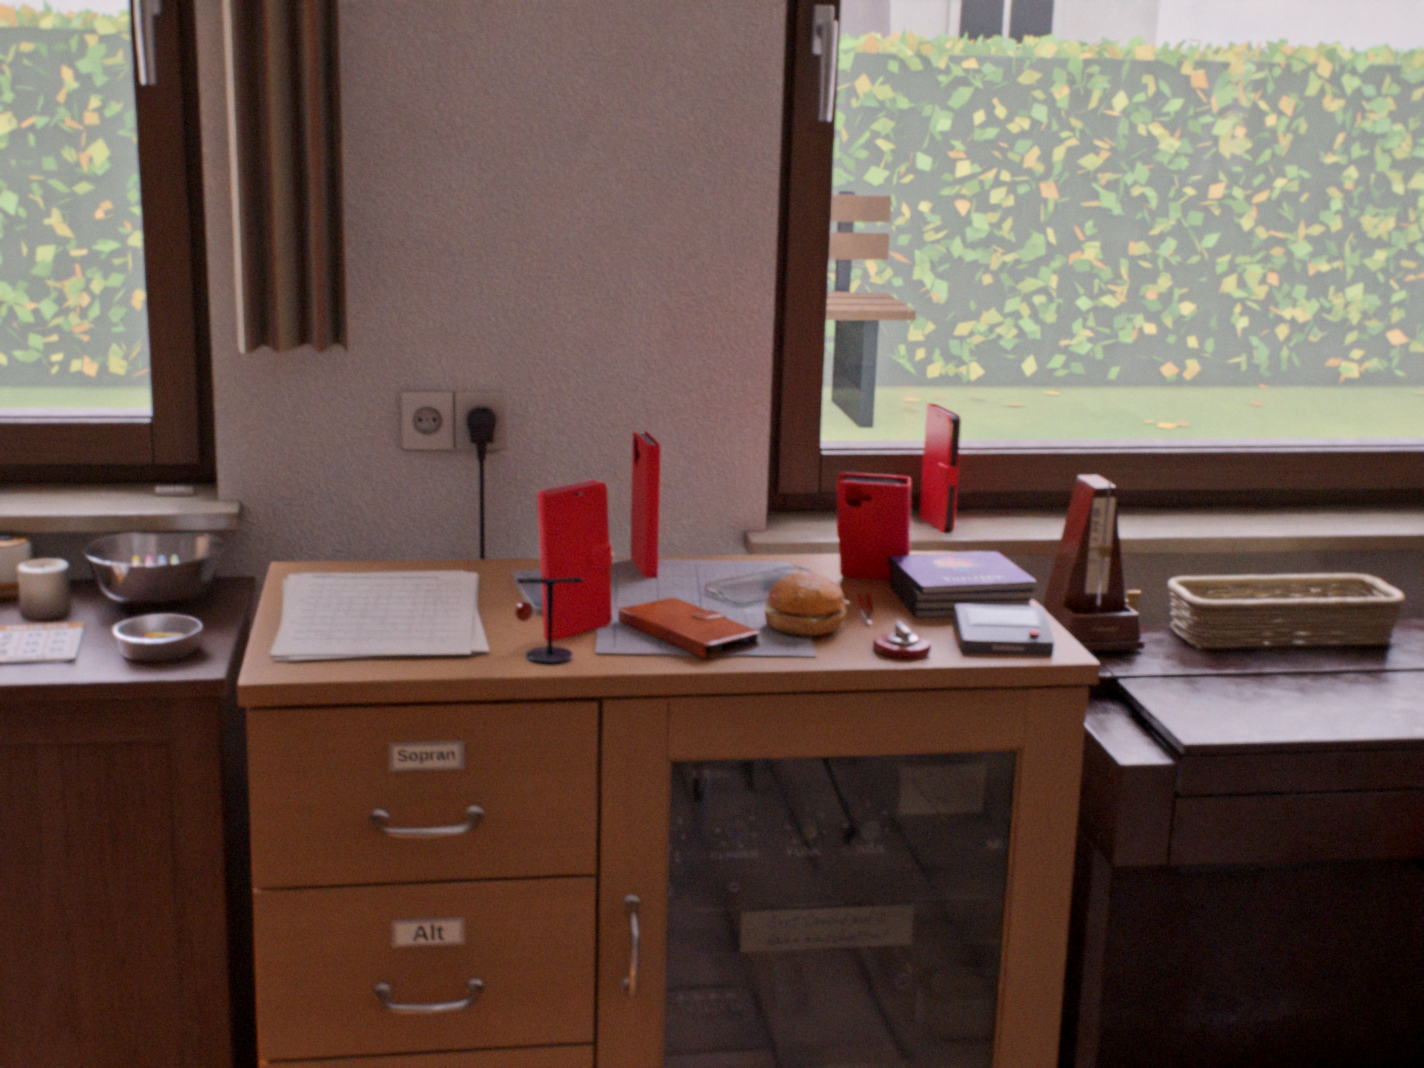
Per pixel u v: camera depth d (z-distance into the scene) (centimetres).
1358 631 248.4
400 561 233.1
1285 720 223.0
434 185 240.2
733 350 252.0
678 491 256.2
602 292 247.2
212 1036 224.1
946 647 207.2
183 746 213.9
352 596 216.8
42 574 227.8
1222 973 264.9
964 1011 220.5
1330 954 266.7
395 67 235.6
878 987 234.2
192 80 241.9
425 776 196.4
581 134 241.3
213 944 221.0
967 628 207.0
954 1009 220.8
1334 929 265.7
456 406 247.2
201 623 220.6
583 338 248.5
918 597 216.5
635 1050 208.9
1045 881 210.9
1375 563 275.1
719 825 207.5
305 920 198.7
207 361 251.8
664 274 247.8
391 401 246.9
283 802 194.8
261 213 232.7
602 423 252.0
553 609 204.3
